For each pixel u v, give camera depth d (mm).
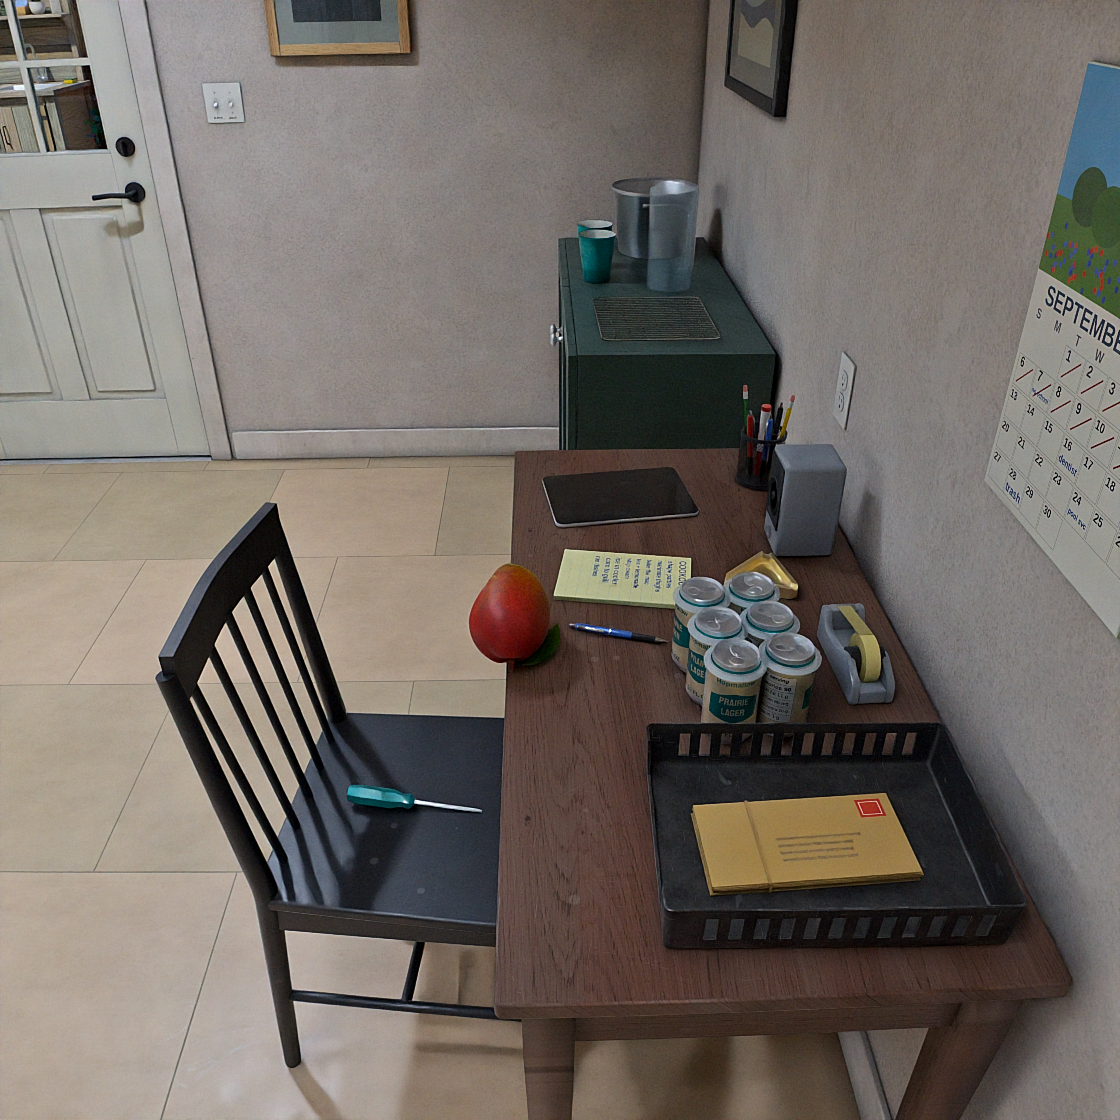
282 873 1342
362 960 1728
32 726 2254
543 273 3145
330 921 1324
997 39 1012
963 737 1143
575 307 2239
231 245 3063
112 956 1725
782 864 962
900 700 1202
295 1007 1645
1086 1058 867
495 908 1295
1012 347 1006
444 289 3165
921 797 1056
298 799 1463
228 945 1750
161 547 2952
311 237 3058
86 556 2907
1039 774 962
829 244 1645
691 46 2782
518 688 1223
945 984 862
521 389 3368
